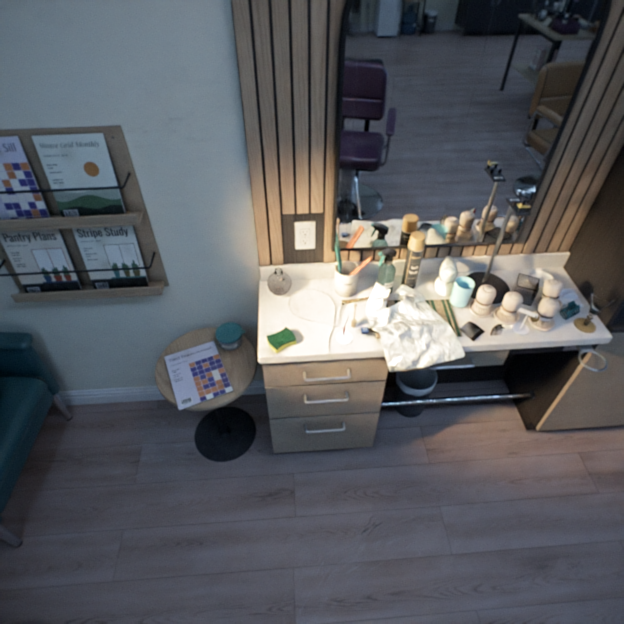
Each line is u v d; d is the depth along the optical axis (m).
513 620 1.659
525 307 1.670
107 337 1.987
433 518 1.916
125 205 1.508
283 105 1.300
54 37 1.157
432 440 2.171
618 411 2.025
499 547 1.834
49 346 2.001
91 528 1.888
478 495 1.984
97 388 2.248
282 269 1.733
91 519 1.914
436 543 1.846
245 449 2.130
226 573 1.770
